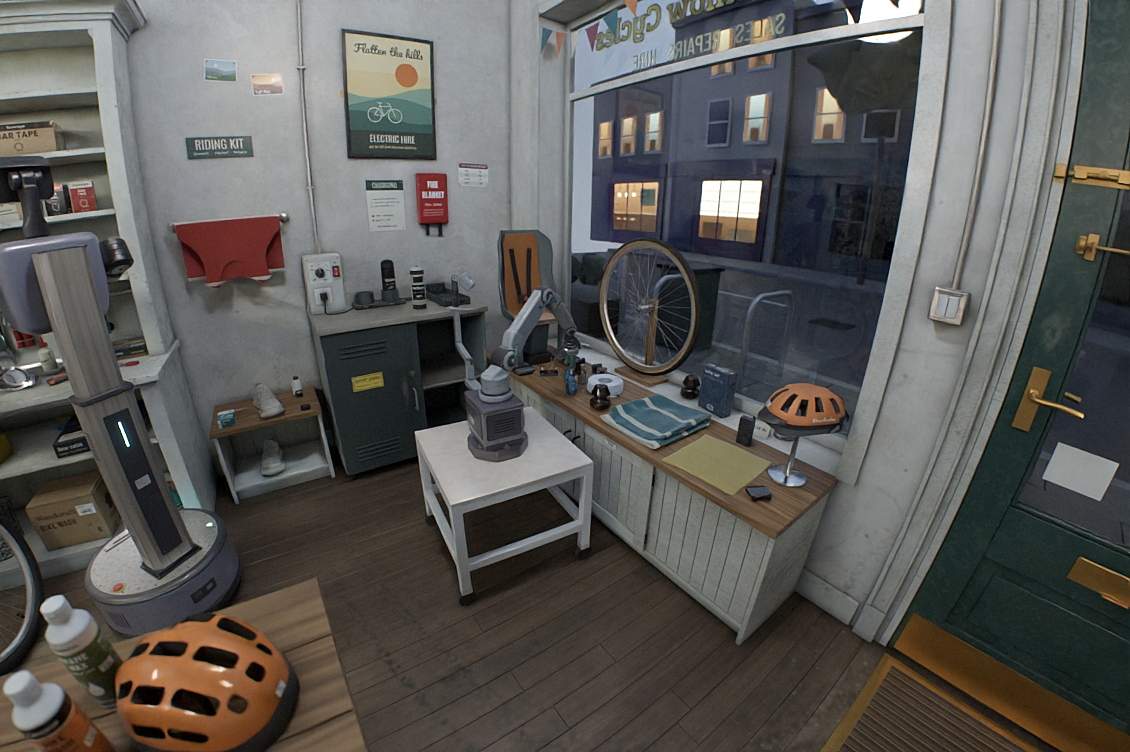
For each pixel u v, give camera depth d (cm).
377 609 148.0
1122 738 69.4
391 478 226.7
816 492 130.3
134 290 152.9
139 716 38.6
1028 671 92.0
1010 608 96.9
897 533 123.3
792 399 125.8
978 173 87.8
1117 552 74.3
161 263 175.6
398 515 199.0
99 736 37.5
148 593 113.4
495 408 151.0
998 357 93.9
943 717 102.8
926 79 91.3
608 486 179.5
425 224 246.2
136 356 162.2
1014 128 79.7
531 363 235.5
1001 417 95.3
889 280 112.4
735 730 109.2
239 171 184.3
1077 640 81.9
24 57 114.9
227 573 139.9
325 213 214.6
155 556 119.0
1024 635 93.7
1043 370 85.4
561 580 165.7
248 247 187.8
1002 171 84.4
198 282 188.1
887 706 109.7
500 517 200.7
